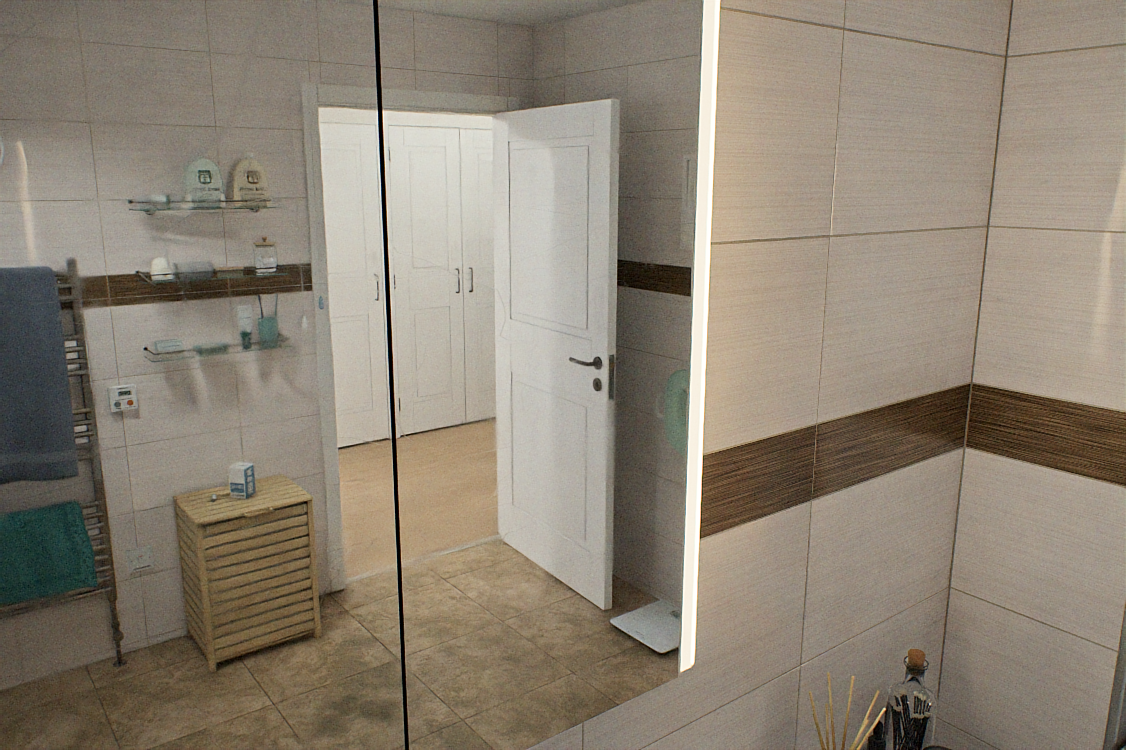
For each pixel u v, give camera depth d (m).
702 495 1.041
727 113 0.954
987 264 1.351
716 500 1.058
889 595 1.356
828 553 1.230
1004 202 1.318
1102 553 1.272
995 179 1.324
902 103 1.150
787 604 1.190
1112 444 1.242
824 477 1.191
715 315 0.999
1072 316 1.262
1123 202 1.191
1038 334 1.304
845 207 1.114
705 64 0.779
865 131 1.112
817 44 1.026
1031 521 1.349
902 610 1.390
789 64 1.002
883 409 1.252
